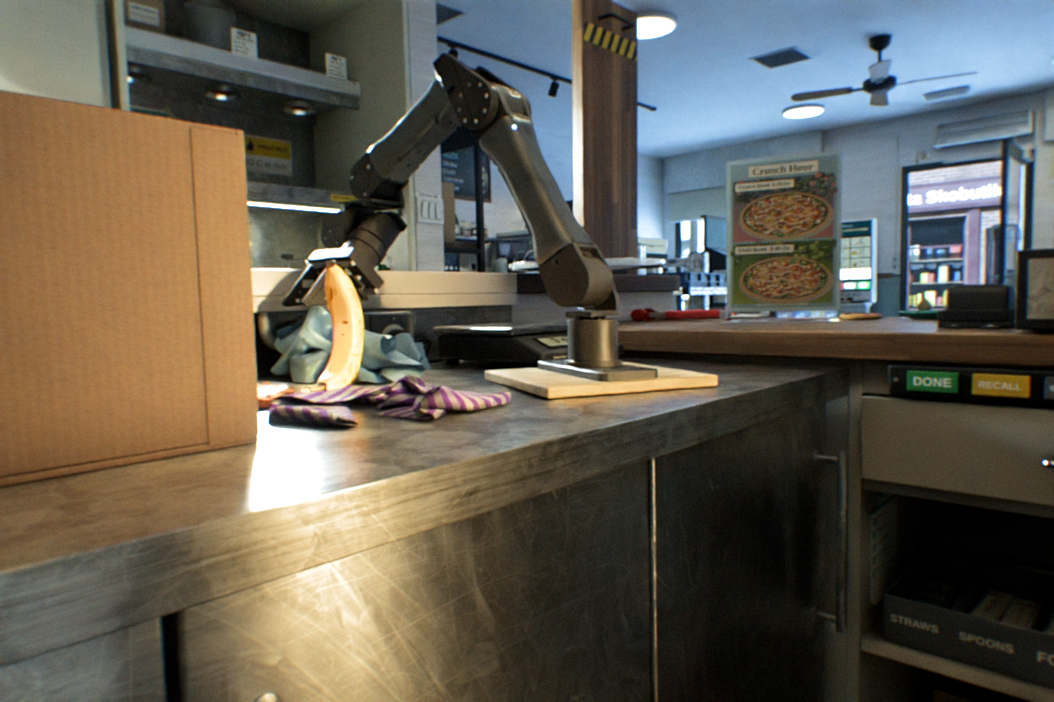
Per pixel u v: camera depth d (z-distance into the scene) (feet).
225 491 1.328
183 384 1.653
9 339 1.399
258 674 1.291
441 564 1.602
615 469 1.958
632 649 2.178
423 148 3.343
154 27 6.925
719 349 3.729
